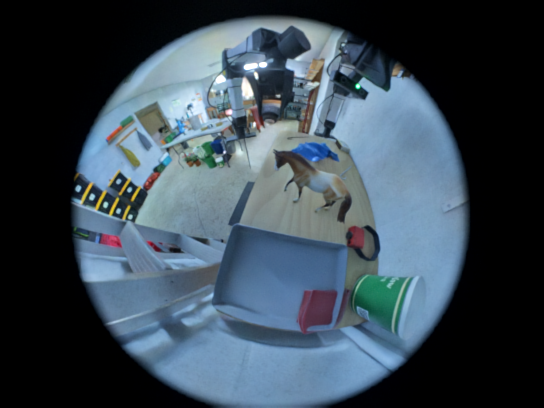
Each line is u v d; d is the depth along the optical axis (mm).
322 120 1103
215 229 1068
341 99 215
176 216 1147
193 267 163
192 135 861
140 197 1204
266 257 218
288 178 324
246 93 2127
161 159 1620
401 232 139
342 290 148
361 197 295
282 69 66
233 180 1383
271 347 105
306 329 116
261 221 260
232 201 1224
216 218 1127
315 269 200
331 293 161
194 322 112
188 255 477
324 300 156
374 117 180
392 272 133
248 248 228
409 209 118
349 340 89
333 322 117
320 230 247
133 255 88
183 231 1049
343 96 194
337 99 227
